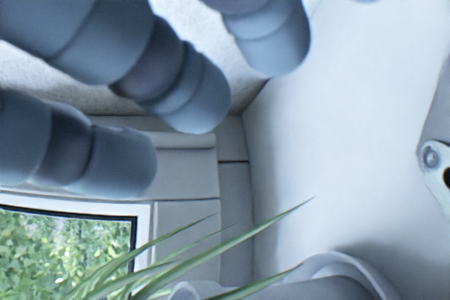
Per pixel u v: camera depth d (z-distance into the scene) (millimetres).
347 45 99
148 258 205
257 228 82
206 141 236
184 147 243
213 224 202
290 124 168
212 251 86
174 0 163
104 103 293
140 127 292
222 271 191
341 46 105
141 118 297
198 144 238
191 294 116
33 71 258
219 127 269
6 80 278
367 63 81
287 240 140
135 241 238
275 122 192
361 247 60
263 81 217
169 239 206
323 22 123
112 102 289
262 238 180
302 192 137
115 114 312
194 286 92
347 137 97
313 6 133
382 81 68
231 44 186
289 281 103
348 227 77
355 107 92
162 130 284
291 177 156
